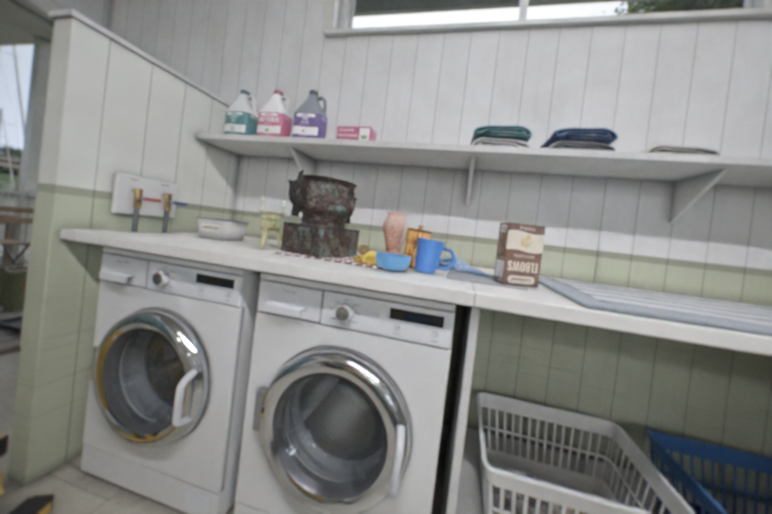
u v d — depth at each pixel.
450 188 1.306
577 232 1.189
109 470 0.920
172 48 1.672
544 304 0.588
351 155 1.282
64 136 0.883
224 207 1.501
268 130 1.275
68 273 0.930
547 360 1.207
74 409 0.988
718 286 1.080
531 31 1.240
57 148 0.878
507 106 1.257
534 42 1.236
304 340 0.772
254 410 0.769
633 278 1.142
